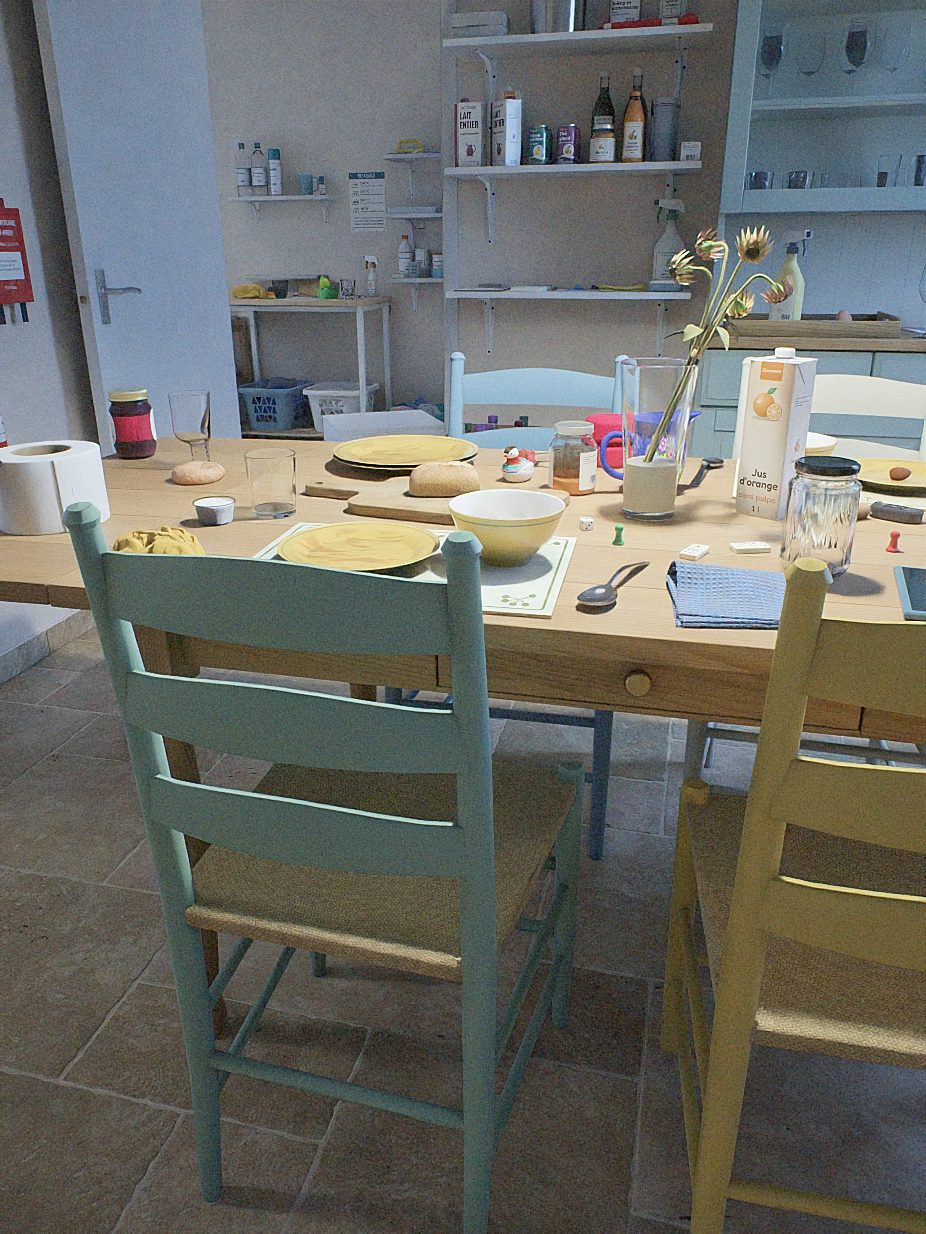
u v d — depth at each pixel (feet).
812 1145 4.092
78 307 9.132
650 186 9.647
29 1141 4.133
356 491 4.740
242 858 3.661
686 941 3.995
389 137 16.198
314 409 16.953
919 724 3.231
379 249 16.940
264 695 2.676
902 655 2.136
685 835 4.060
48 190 8.579
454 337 10.670
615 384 6.246
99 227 8.632
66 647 9.279
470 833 2.802
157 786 3.083
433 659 3.612
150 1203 3.862
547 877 5.851
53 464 4.167
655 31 8.444
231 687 2.705
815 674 2.244
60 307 8.877
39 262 8.545
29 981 5.039
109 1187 3.928
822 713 3.303
